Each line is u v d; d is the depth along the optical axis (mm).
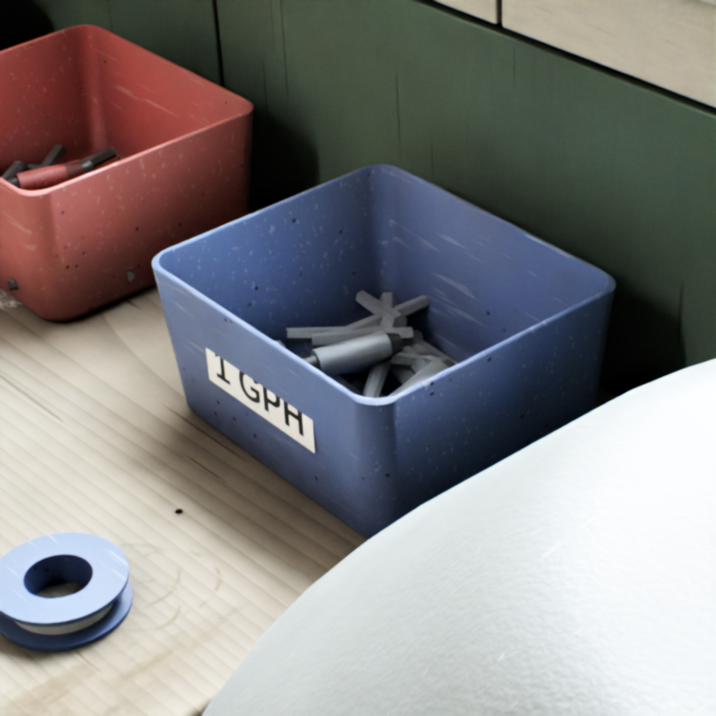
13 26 1109
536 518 408
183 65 981
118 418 802
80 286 858
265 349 711
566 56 759
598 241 785
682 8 697
